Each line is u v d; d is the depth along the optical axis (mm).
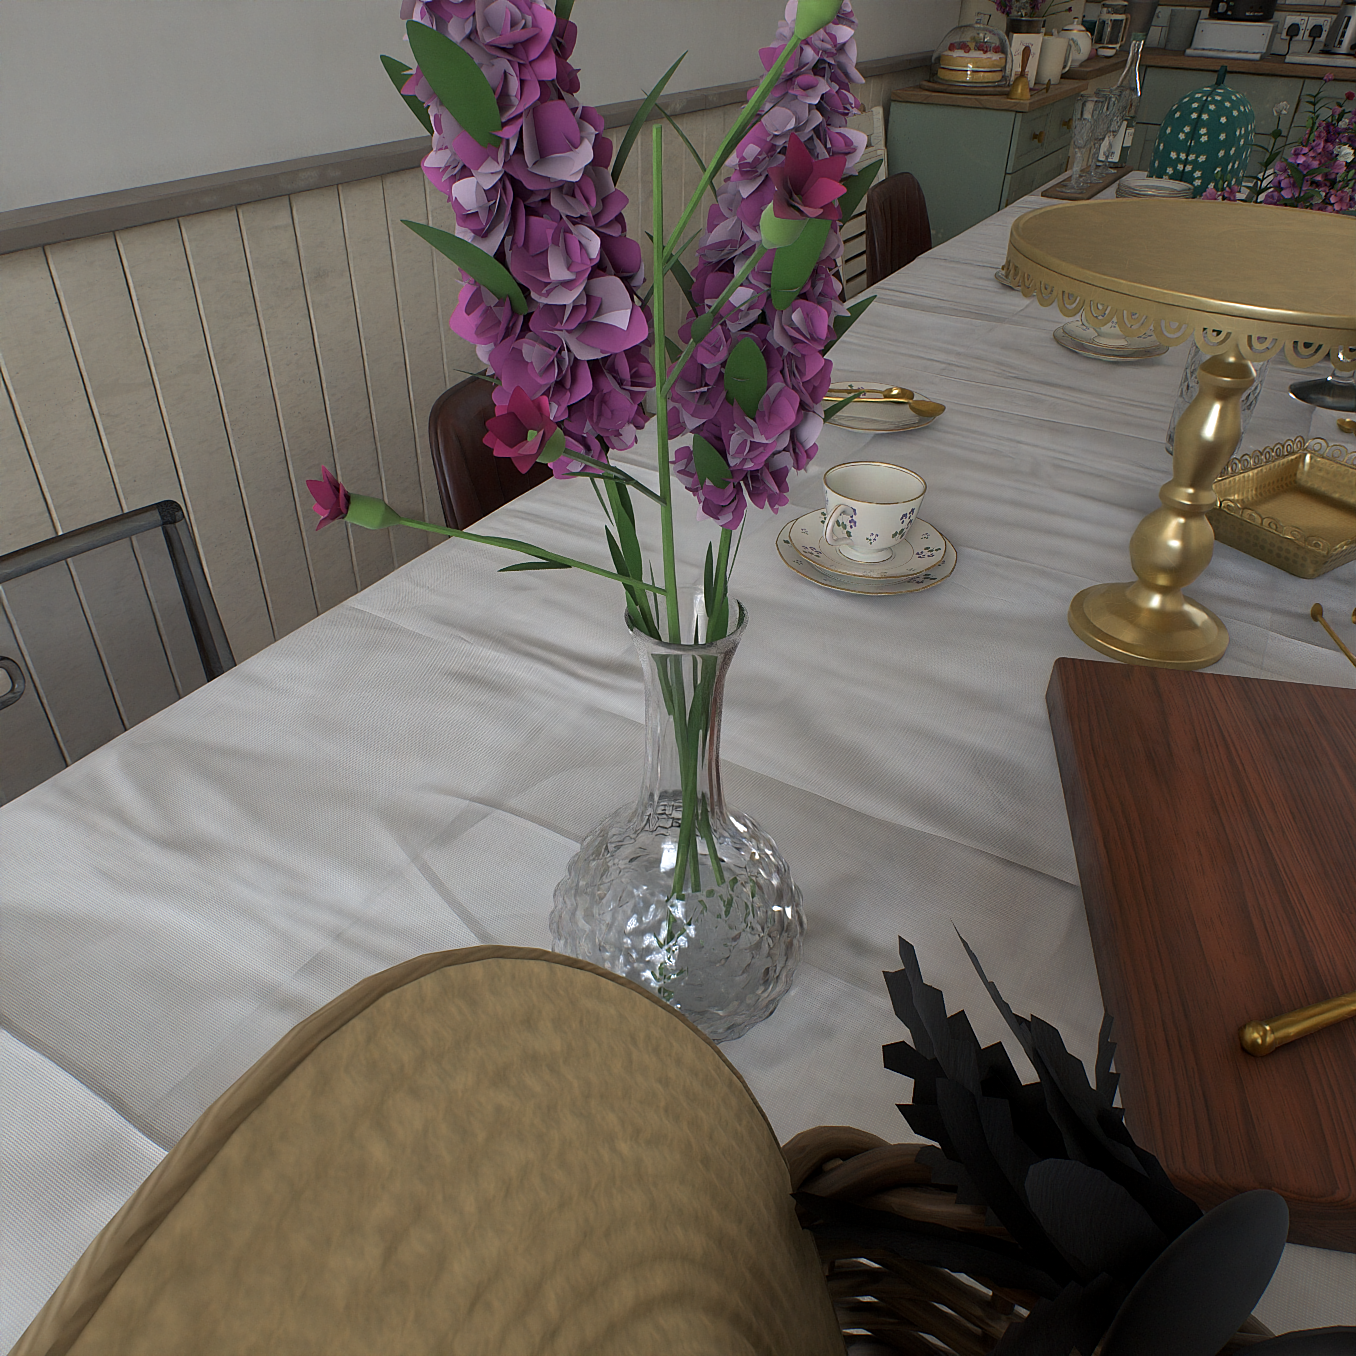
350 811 664
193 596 1554
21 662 1349
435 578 906
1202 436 749
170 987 550
